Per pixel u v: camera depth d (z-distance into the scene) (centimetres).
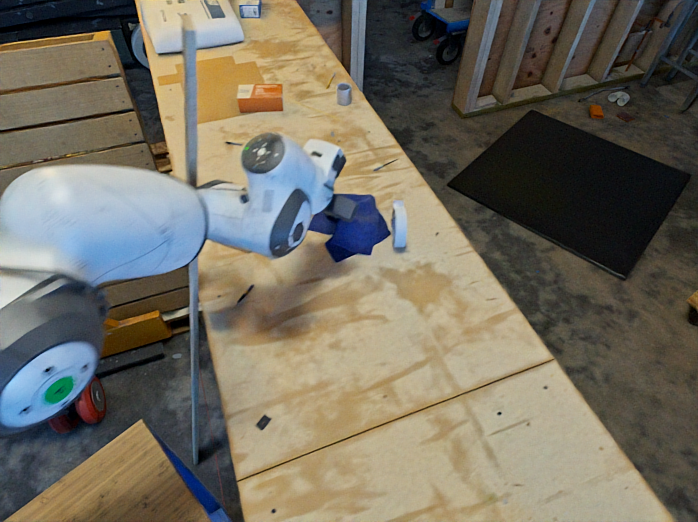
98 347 36.2
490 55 286.1
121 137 141.8
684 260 225.0
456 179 257.4
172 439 167.0
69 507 79.6
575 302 208.1
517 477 72.2
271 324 88.9
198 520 78.5
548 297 209.6
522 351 86.1
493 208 243.5
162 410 173.6
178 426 169.9
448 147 279.1
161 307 182.8
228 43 158.3
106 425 169.9
